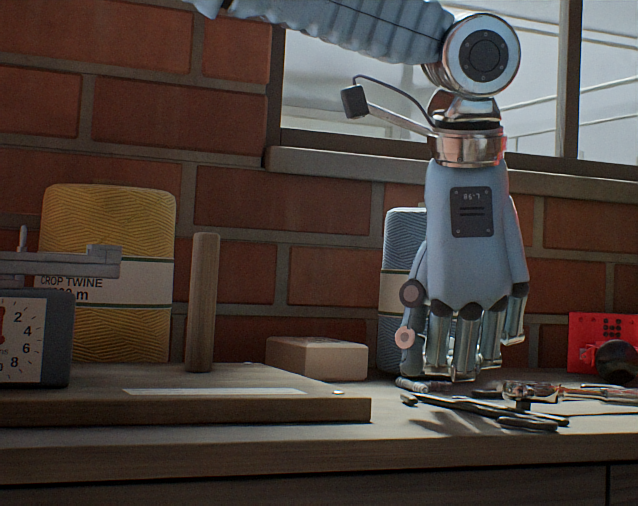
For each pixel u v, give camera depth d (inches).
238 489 27.11
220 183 47.39
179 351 46.16
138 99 45.98
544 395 34.21
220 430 28.10
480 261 32.72
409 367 32.85
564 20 58.45
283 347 43.68
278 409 29.96
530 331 53.97
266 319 47.86
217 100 47.52
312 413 30.39
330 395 31.09
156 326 40.00
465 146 32.64
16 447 24.23
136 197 39.52
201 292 35.97
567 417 34.27
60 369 29.55
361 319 49.99
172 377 33.92
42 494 25.07
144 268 39.53
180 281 46.27
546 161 56.84
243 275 47.52
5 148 43.59
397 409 34.22
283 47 50.77
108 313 38.68
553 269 54.68
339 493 28.29
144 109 46.07
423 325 33.32
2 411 26.82
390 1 31.34
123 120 45.64
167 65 46.65
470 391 40.68
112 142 45.49
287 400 30.10
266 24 48.83
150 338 39.67
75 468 24.68
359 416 31.02
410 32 31.65
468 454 29.17
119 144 45.65
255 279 47.75
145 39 46.30
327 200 49.57
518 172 53.63
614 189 56.14
